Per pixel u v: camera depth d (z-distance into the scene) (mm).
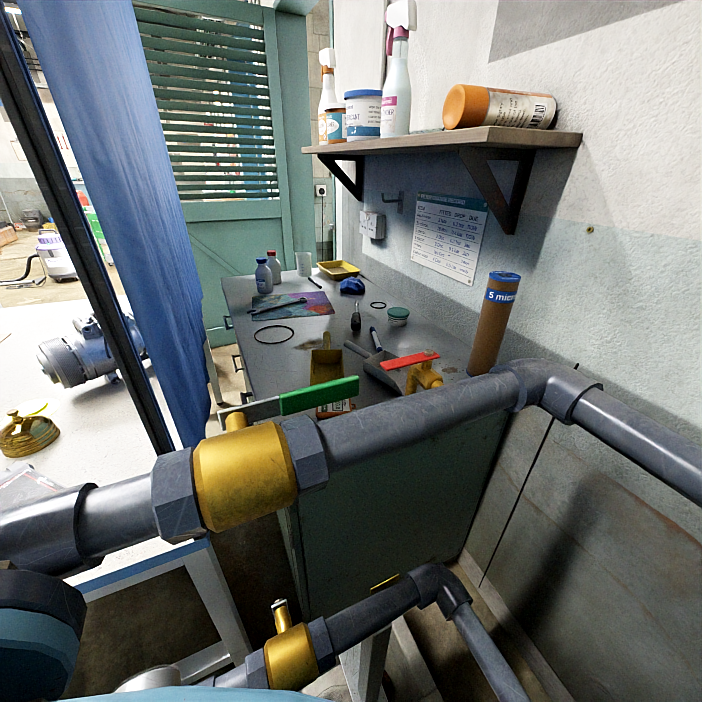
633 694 681
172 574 1161
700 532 520
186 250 1189
